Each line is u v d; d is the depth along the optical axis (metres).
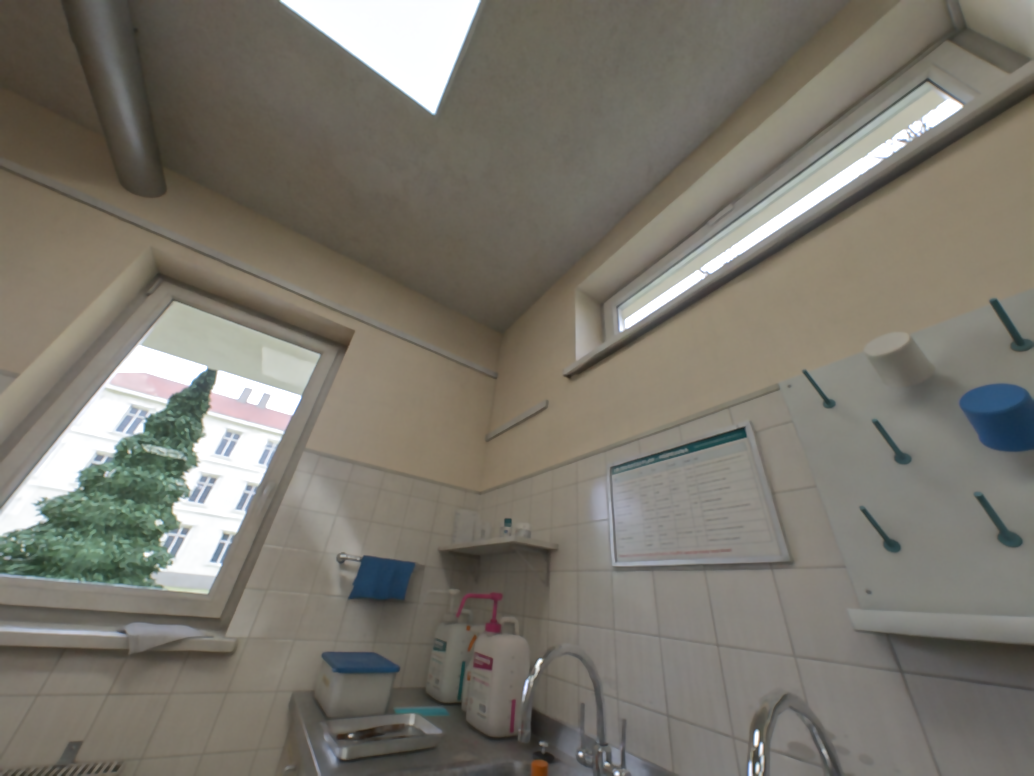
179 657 1.108
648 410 1.154
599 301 1.947
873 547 0.601
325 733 0.873
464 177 1.622
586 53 1.218
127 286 1.489
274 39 1.251
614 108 1.348
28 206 1.337
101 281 1.376
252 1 1.169
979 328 0.587
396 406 1.876
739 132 1.260
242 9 1.188
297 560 1.378
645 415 1.157
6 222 1.282
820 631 0.628
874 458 0.641
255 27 1.226
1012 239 0.599
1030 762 0.424
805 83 1.090
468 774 0.801
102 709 0.986
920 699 0.511
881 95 1.043
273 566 1.330
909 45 0.991
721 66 1.216
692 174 1.399
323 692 1.113
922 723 0.502
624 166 1.524
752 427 0.853
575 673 1.024
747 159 1.283
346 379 1.781
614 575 1.035
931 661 0.515
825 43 1.079
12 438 1.207
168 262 1.598
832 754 0.484
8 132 1.390
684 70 1.234
